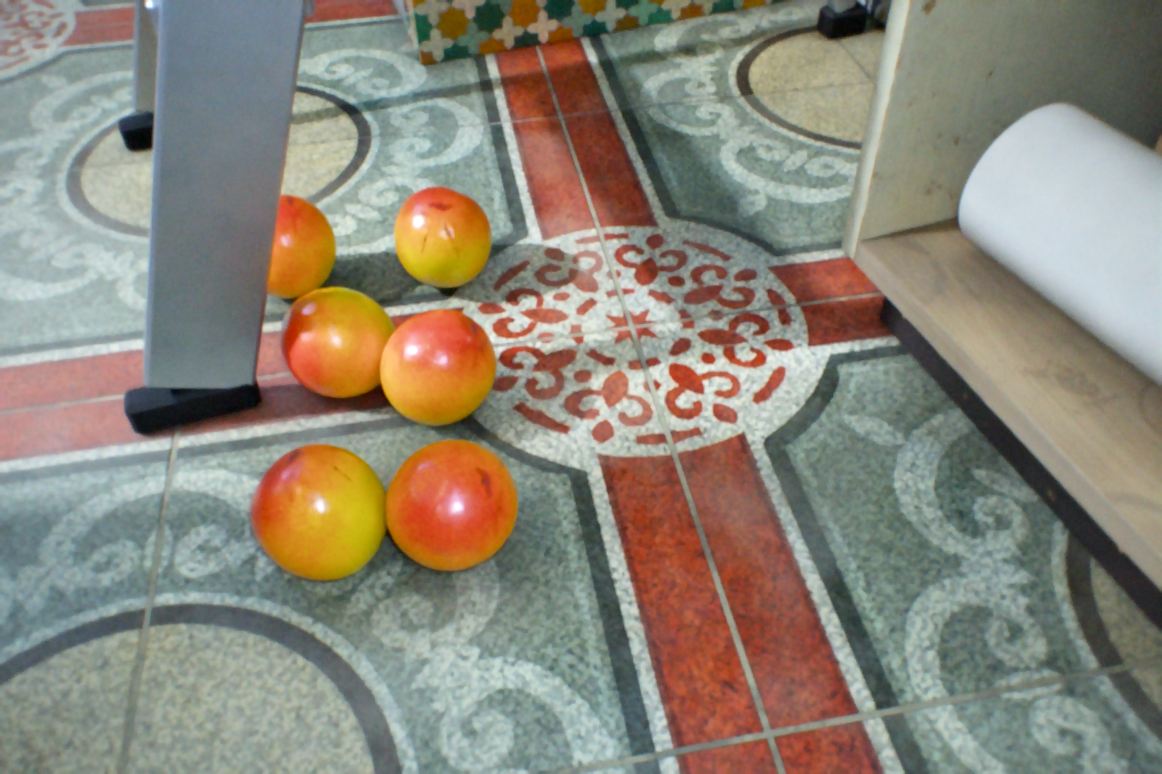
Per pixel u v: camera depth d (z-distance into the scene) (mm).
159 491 622
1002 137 578
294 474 526
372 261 794
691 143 918
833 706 508
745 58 1042
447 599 560
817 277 767
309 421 665
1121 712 502
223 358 636
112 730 506
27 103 1002
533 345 716
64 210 857
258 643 541
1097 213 528
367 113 972
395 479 542
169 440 654
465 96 994
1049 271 556
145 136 918
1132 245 511
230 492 621
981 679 517
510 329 730
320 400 679
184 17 490
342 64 1051
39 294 772
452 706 512
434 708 511
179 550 588
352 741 499
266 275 606
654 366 697
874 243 650
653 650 533
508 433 653
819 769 484
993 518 593
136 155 923
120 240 823
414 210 714
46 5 1182
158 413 646
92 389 692
